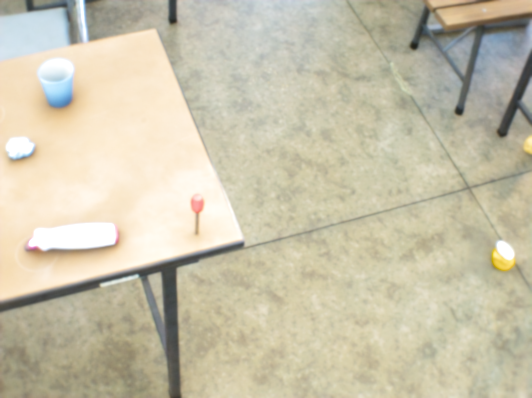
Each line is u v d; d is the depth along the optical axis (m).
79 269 1.335
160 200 1.440
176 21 2.802
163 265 1.367
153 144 1.521
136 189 1.451
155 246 1.378
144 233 1.393
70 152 1.493
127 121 1.553
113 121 1.550
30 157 1.477
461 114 2.631
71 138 1.515
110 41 1.695
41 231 1.331
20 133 1.513
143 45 1.694
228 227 1.416
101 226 1.357
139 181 1.463
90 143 1.511
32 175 1.451
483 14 2.325
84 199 1.427
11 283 1.304
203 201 1.328
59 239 1.328
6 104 1.558
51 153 1.488
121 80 1.623
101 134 1.527
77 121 1.543
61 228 1.342
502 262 2.237
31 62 1.638
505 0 2.384
